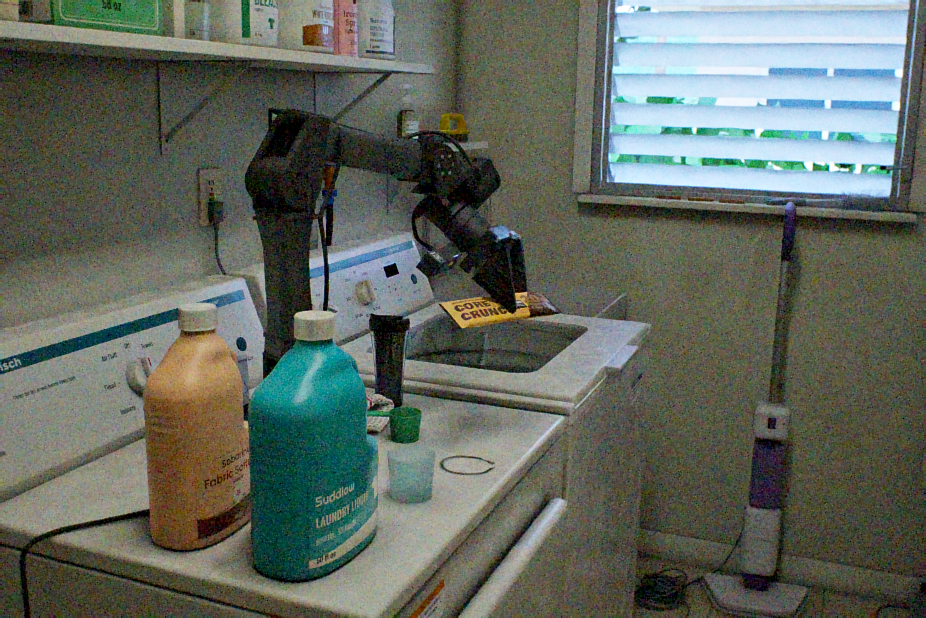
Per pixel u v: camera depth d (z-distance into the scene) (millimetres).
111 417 1368
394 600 975
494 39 2934
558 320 2186
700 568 2963
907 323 2635
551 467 1502
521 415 1548
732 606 2689
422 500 1208
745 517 2731
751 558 2737
